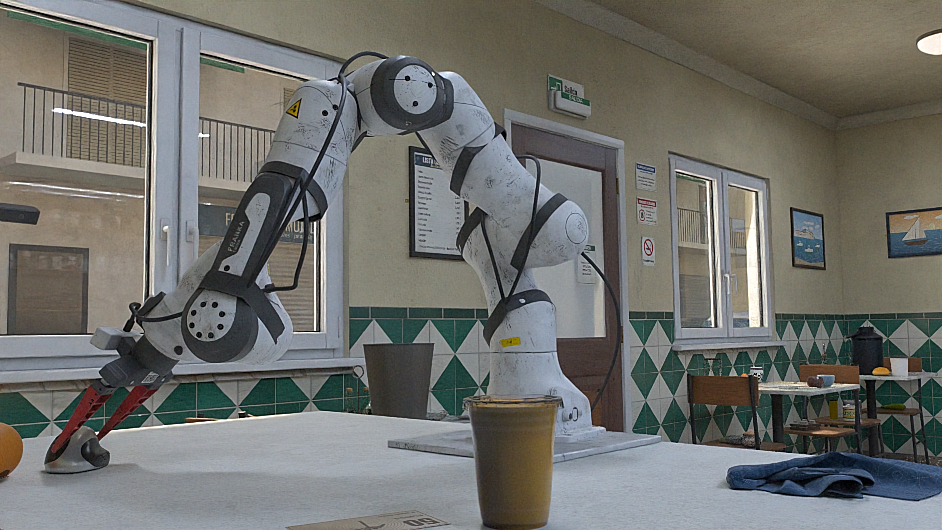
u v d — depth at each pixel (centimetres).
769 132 606.9
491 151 129.2
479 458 79.3
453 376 359.7
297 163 113.5
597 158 448.3
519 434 77.4
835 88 605.9
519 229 130.7
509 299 132.6
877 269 671.7
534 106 411.9
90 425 249.3
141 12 272.6
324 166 115.2
